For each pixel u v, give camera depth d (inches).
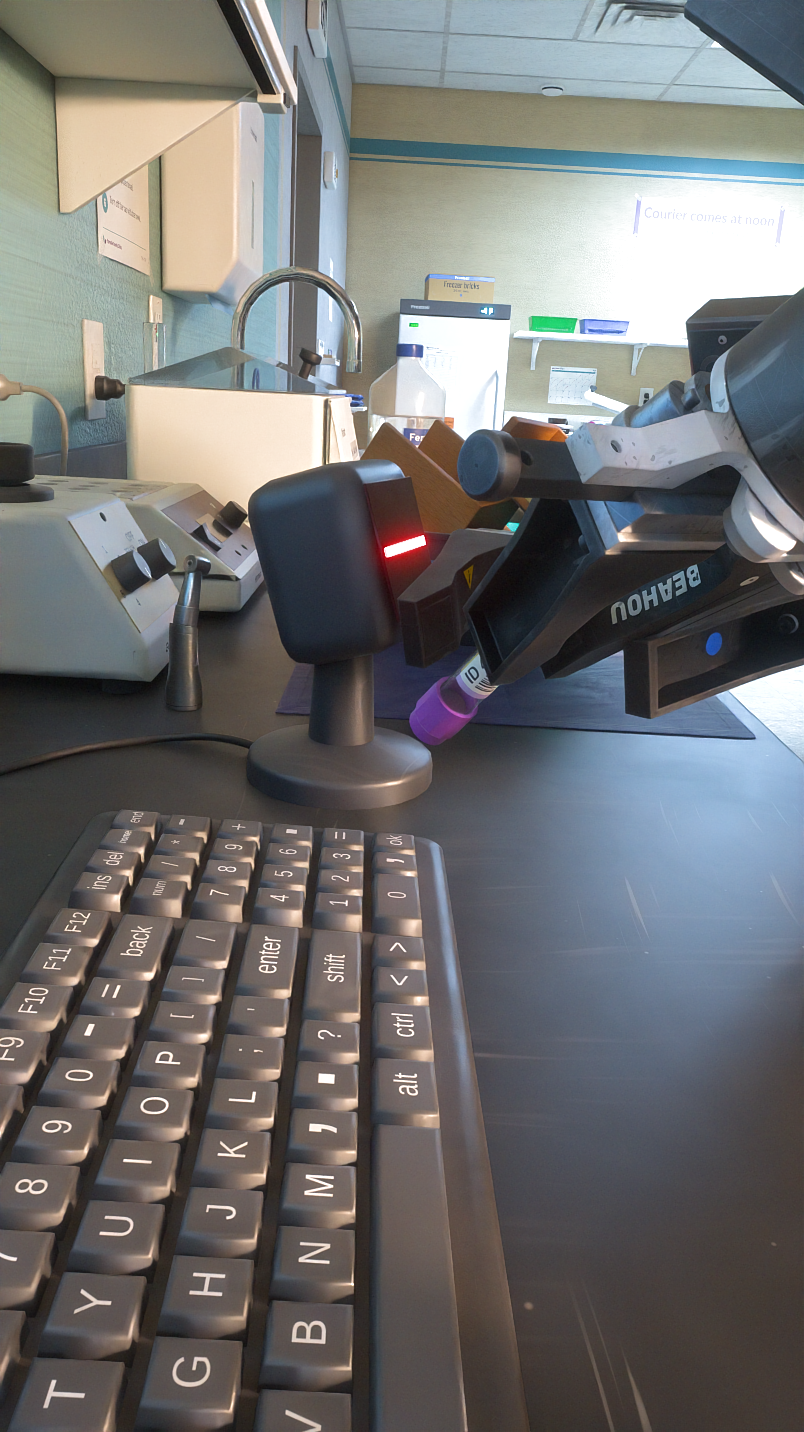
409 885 13.84
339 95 197.82
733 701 26.36
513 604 11.71
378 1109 9.48
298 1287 7.59
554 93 223.06
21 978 10.97
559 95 229.06
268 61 41.41
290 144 129.37
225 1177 8.54
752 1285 8.78
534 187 234.95
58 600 23.25
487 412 225.51
